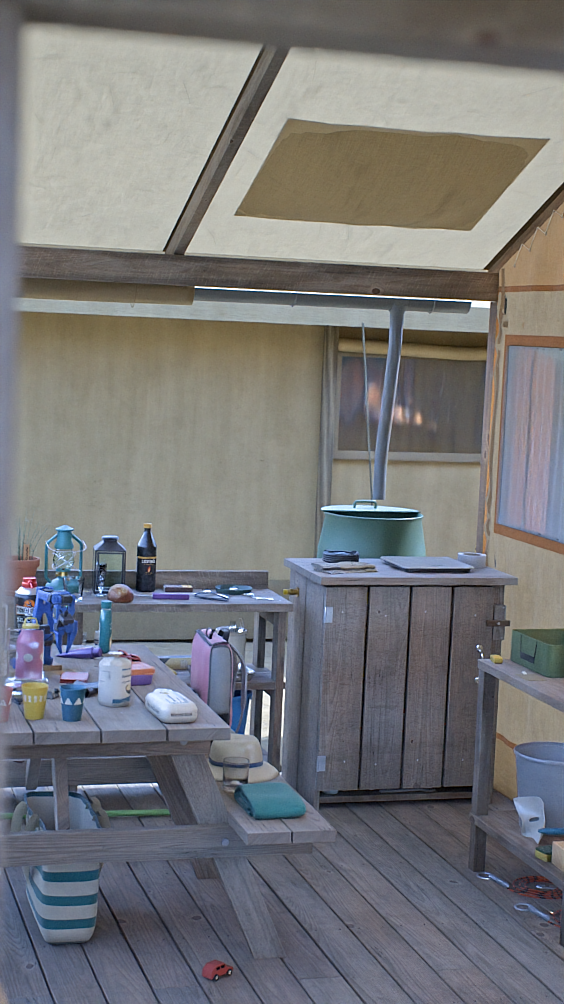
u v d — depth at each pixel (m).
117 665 4.828
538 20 0.915
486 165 6.301
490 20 0.907
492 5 0.907
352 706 6.536
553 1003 4.767
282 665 6.545
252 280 6.780
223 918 5.322
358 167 6.194
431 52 0.947
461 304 7.306
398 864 5.943
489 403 7.149
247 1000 4.687
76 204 6.457
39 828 5.073
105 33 0.933
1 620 0.871
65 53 5.416
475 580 6.585
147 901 5.448
